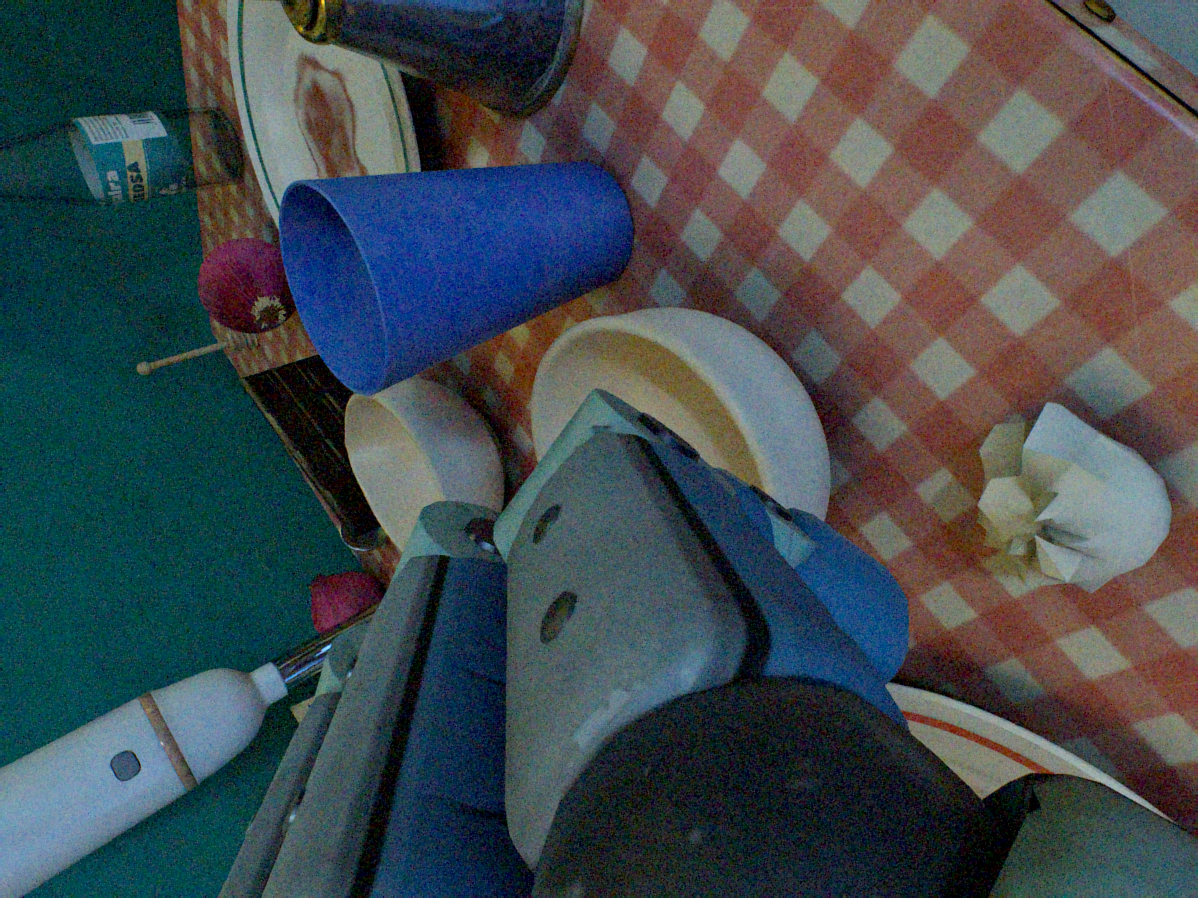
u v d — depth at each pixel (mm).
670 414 296
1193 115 158
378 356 267
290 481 800
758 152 236
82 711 614
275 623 711
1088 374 189
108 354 808
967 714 236
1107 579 184
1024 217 186
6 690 603
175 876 574
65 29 1078
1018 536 188
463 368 433
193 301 887
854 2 196
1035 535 177
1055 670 228
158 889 566
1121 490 167
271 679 417
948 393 220
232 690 396
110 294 851
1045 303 191
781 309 253
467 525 57
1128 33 177
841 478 261
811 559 57
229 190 614
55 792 339
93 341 810
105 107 1017
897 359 228
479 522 58
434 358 242
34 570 661
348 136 420
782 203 236
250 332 550
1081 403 193
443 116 353
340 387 564
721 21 227
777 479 206
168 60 1120
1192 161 158
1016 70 175
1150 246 169
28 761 348
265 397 535
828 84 210
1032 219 185
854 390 244
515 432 417
